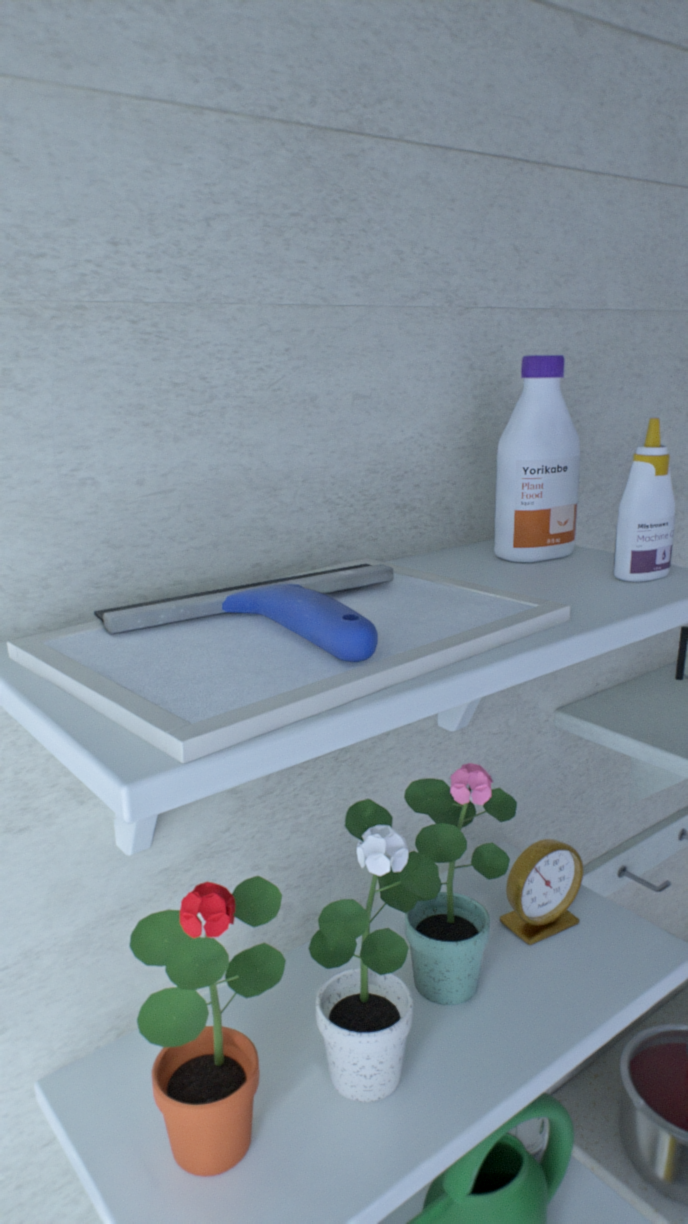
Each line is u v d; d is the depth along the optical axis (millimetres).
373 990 639
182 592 612
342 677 443
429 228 676
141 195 533
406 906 612
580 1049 651
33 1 473
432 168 668
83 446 544
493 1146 850
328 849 756
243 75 554
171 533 599
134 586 588
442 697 467
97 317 536
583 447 858
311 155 601
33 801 577
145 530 587
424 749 810
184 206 551
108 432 552
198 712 408
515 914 791
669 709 917
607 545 920
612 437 883
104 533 569
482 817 889
